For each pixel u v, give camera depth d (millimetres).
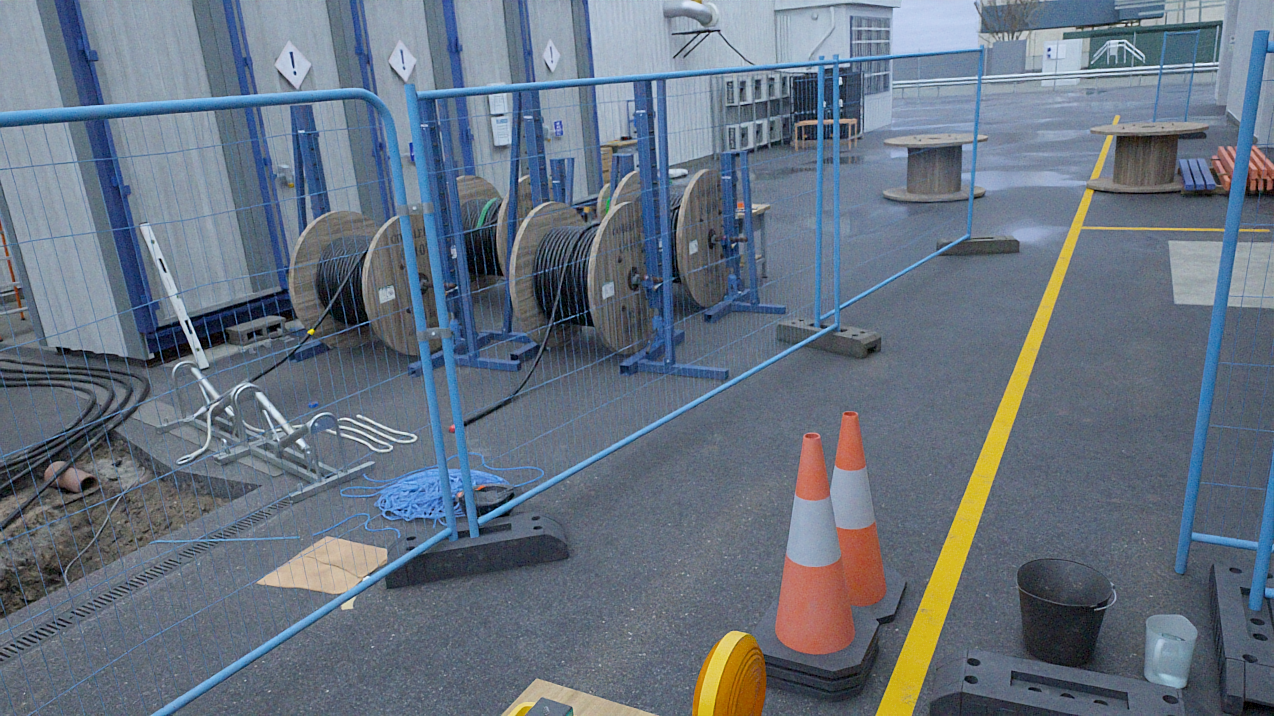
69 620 3676
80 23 6310
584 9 11918
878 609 3300
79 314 7373
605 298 6086
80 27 6314
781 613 3004
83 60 6352
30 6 6402
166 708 2805
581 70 11993
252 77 7510
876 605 3325
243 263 7687
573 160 7866
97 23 6453
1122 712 2563
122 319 7057
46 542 4987
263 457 5144
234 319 7732
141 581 3938
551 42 11308
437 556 3738
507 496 4138
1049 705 2611
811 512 2855
